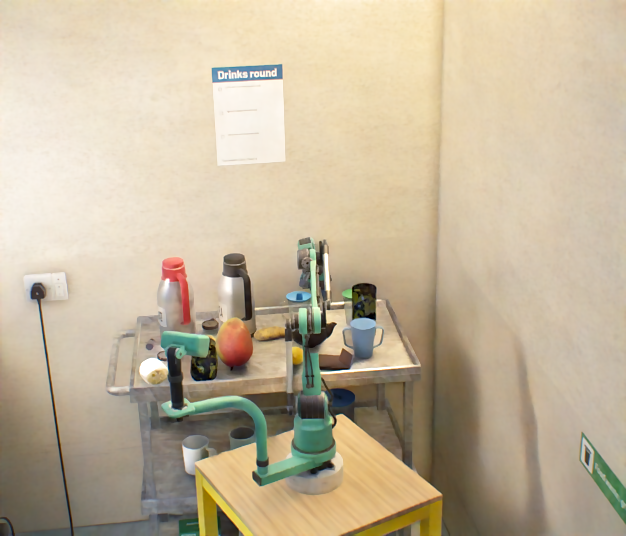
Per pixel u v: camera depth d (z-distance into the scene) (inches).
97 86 111.15
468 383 113.57
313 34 112.18
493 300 101.71
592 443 78.28
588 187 75.47
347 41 112.96
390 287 124.83
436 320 126.68
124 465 129.10
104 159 114.24
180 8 109.27
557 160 81.39
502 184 96.10
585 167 75.76
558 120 80.54
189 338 82.00
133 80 111.43
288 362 89.48
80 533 131.77
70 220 116.32
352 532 86.20
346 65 113.94
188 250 119.56
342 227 121.07
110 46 109.76
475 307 108.48
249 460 96.95
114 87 111.43
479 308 106.97
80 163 114.04
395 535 124.31
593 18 72.36
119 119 112.80
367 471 94.55
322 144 116.96
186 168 115.87
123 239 118.00
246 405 85.29
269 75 113.16
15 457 126.61
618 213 70.50
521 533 97.98
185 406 83.33
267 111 114.63
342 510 88.80
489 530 109.27
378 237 122.16
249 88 113.40
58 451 127.10
